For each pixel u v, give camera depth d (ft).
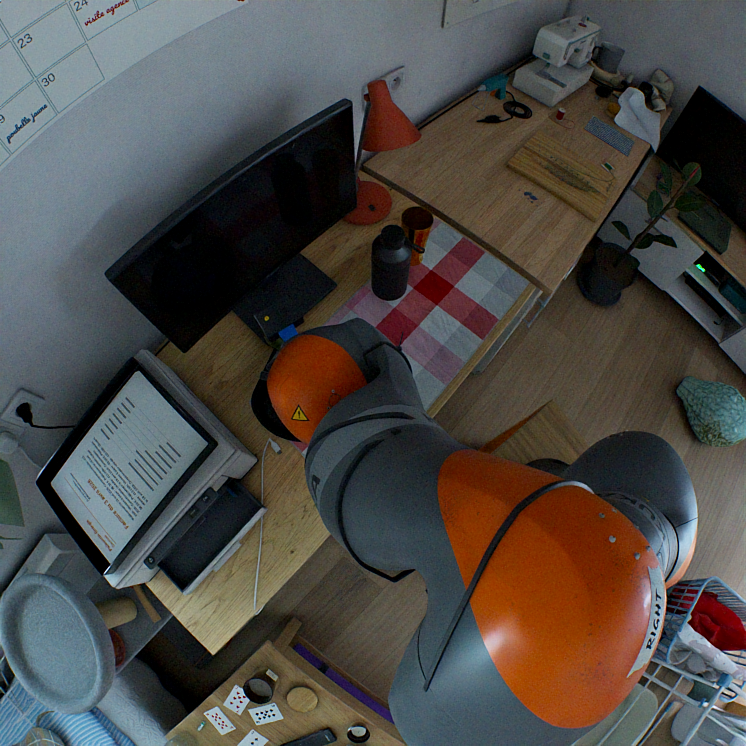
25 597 2.091
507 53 3.928
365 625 4.478
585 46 3.451
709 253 4.376
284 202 2.301
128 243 2.156
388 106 2.122
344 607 4.551
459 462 0.854
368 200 3.273
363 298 3.070
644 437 1.622
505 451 2.929
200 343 2.975
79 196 1.657
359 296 3.075
